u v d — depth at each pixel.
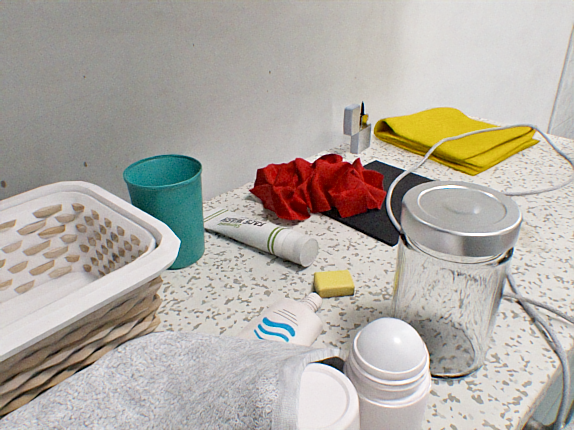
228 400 0.229
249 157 0.640
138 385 0.292
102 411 0.278
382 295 0.426
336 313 0.407
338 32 0.676
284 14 0.598
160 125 0.530
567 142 0.722
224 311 0.412
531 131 0.715
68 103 0.453
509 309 0.407
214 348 0.308
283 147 0.679
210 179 0.607
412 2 0.772
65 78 0.443
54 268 0.441
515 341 0.375
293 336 0.357
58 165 0.467
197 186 0.440
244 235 0.489
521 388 0.336
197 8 0.512
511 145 0.679
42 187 0.430
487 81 1.062
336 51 0.687
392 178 0.617
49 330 0.284
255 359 0.257
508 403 0.326
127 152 0.514
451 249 0.288
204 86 0.553
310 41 0.645
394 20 0.755
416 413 0.254
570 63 1.391
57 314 0.287
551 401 0.511
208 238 0.512
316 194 0.535
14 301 0.419
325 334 0.386
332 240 0.504
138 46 0.481
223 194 0.597
